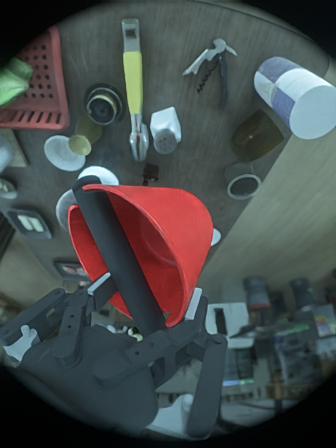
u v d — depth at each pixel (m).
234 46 0.289
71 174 0.499
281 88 0.245
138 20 0.258
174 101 0.364
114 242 0.168
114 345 0.108
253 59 0.303
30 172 0.490
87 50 0.291
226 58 0.304
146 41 0.286
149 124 0.400
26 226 0.657
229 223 0.663
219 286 3.176
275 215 1.757
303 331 4.407
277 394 2.252
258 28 0.263
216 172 0.496
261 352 7.705
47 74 0.315
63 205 0.589
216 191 0.548
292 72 0.238
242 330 2.865
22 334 0.113
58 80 0.281
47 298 0.141
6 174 0.492
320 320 4.138
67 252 0.825
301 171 1.365
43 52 0.282
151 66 0.316
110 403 0.077
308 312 4.377
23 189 0.537
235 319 3.666
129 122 0.396
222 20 0.259
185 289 0.127
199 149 0.446
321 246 2.213
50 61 0.296
